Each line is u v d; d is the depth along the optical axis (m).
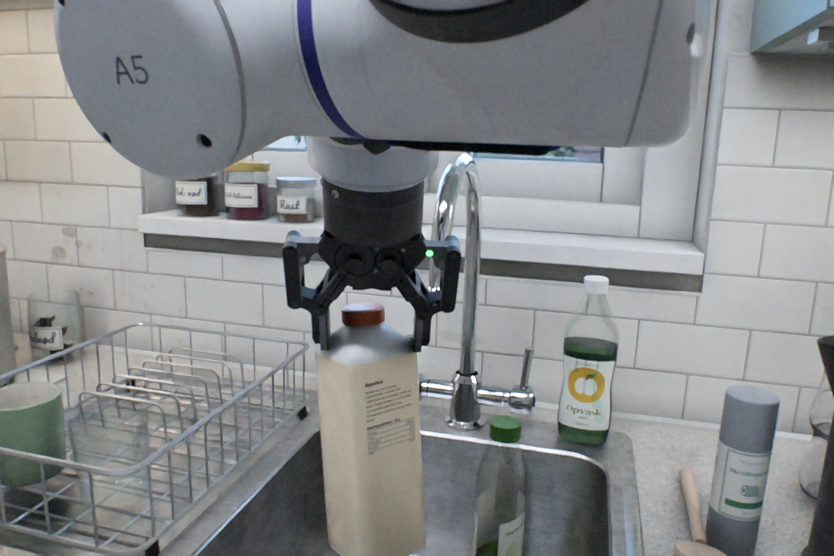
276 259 1.063
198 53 0.232
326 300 0.516
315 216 1.133
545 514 0.857
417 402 0.566
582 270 0.946
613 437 0.885
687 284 0.912
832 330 0.866
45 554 0.601
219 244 1.095
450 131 0.256
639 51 0.197
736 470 0.603
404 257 0.498
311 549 0.875
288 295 0.513
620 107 0.213
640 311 0.928
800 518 0.701
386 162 0.417
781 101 0.830
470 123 0.246
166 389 1.008
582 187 1.037
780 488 0.764
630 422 0.940
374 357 0.532
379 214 0.448
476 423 0.899
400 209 0.452
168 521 0.640
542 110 0.226
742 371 0.907
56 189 1.152
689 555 0.567
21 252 1.201
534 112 0.228
